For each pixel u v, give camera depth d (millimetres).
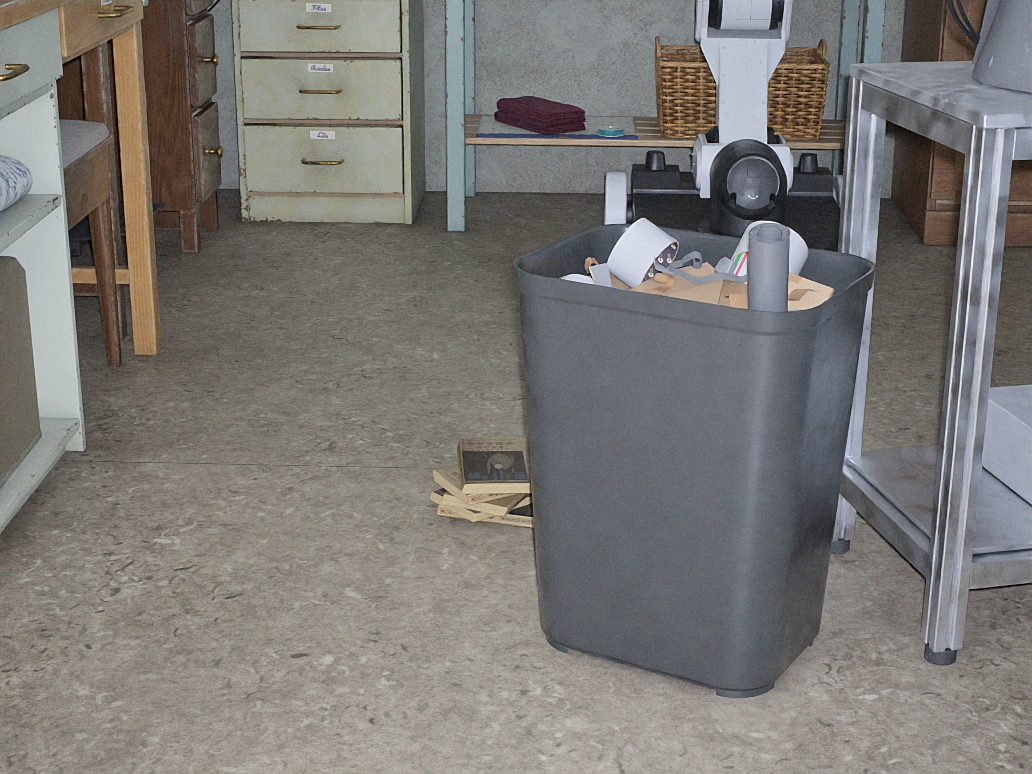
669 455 1966
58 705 2017
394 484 2671
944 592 2085
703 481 1954
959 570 2080
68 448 2793
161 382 3124
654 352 1932
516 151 4581
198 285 3736
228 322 3477
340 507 2584
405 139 4195
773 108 4136
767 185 3355
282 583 2335
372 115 4161
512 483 2479
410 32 4141
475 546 2454
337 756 1917
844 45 4383
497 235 4167
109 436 2861
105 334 3183
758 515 1942
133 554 2420
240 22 4098
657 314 1909
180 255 3976
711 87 4126
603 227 2204
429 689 2062
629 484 2008
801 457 1940
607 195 3862
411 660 2131
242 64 4131
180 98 3877
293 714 2003
